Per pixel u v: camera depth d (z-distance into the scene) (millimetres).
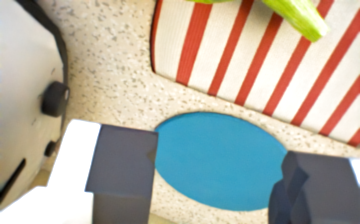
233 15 274
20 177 325
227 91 316
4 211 59
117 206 67
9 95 276
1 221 58
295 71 289
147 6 290
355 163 78
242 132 339
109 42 320
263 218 416
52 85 310
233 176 379
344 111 299
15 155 299
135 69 331
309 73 287
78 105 378
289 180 79
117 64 333
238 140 347
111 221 69
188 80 318
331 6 252
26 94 287
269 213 88
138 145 74
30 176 349
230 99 320
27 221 59
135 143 74
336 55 273
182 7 280
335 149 331
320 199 71
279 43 278
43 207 61
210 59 300
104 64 336
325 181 74
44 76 303
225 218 434
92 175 67
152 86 338
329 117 306
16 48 283
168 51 307
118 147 73
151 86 339
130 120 373
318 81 289
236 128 338
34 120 304
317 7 255
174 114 353
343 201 71
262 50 285
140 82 339
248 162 361
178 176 401
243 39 284
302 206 71
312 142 332
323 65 280
